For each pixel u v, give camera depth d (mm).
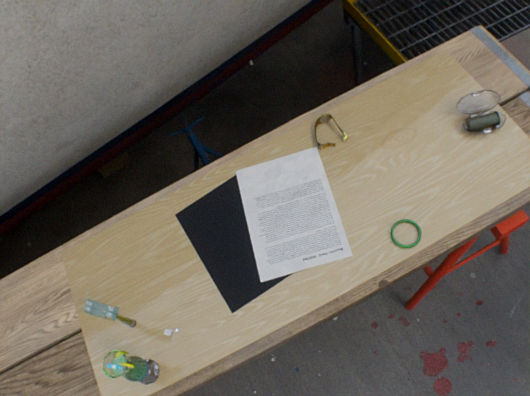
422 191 1032
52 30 984
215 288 1035
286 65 4162
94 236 1159
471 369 1428
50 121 1225
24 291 1138
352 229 1029
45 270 1151
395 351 1503
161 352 996
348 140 1127
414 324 1527
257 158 1158
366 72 3950
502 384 1388
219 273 1048
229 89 4175
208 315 1011
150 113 1576
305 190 1092
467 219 983
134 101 1411
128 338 1025
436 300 1545
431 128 1095
